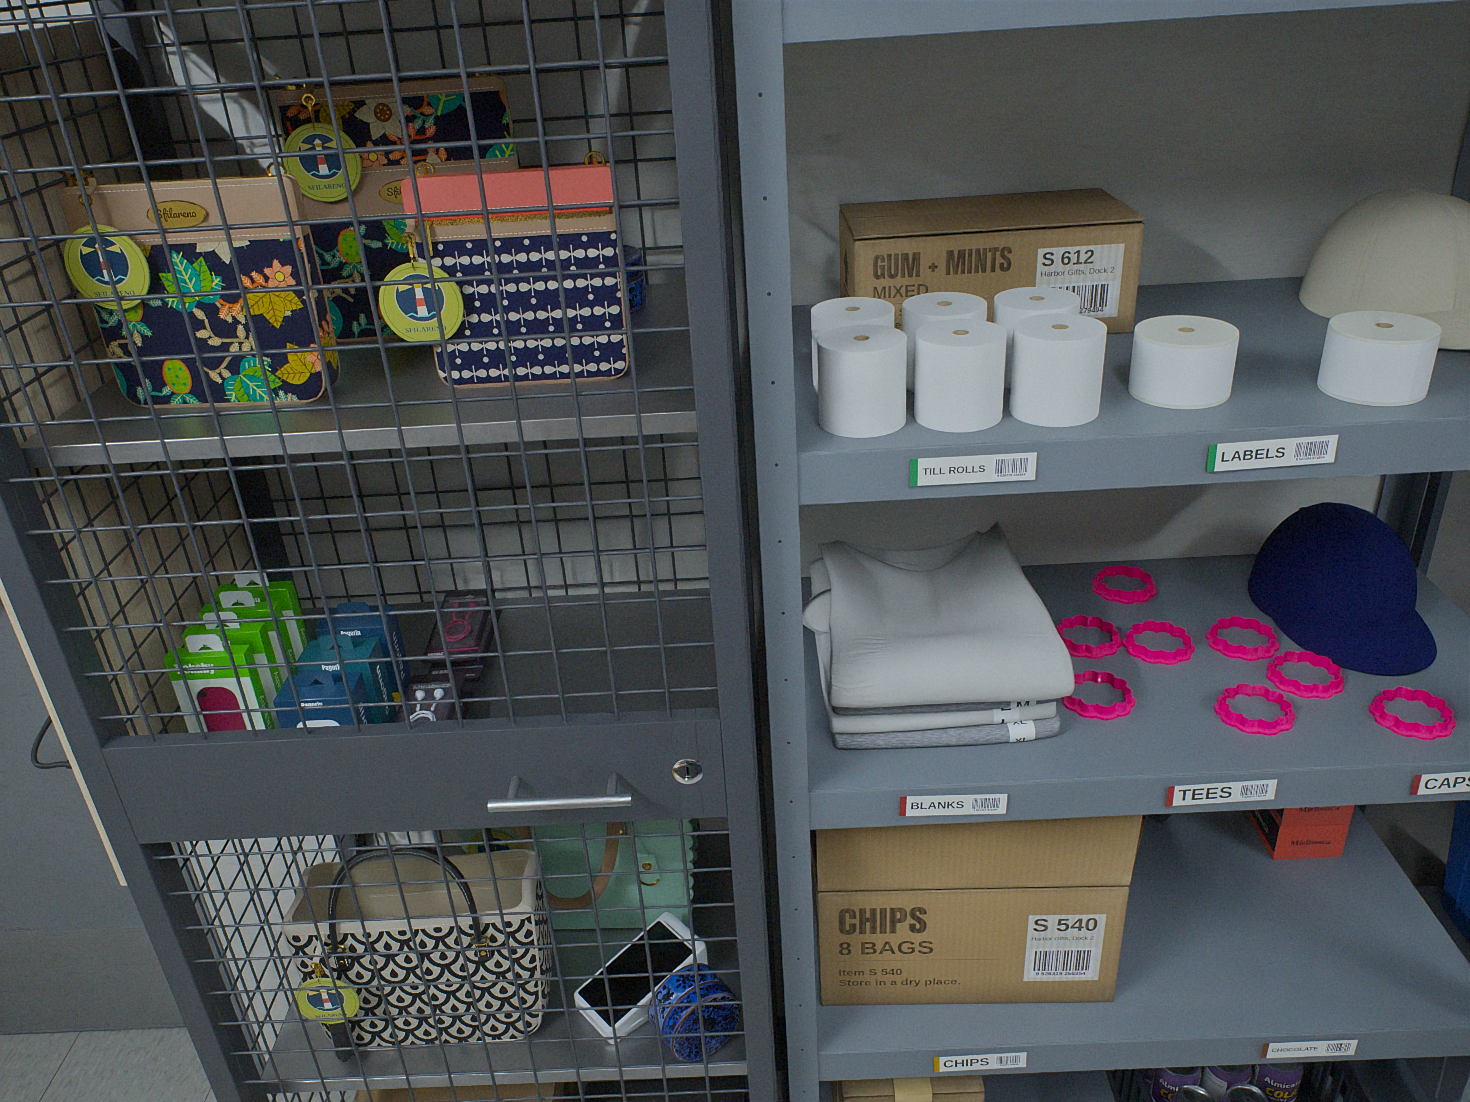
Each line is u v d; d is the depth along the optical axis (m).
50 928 2.072
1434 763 1.187
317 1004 1.384
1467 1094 1.426
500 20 1.272
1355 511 1.421
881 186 1.357
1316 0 0.848
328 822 1.164
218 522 1.015
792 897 1.268
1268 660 1.361
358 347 0.938
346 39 1.260
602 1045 1.457
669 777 1.137
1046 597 1.513
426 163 1.031
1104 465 1.025
